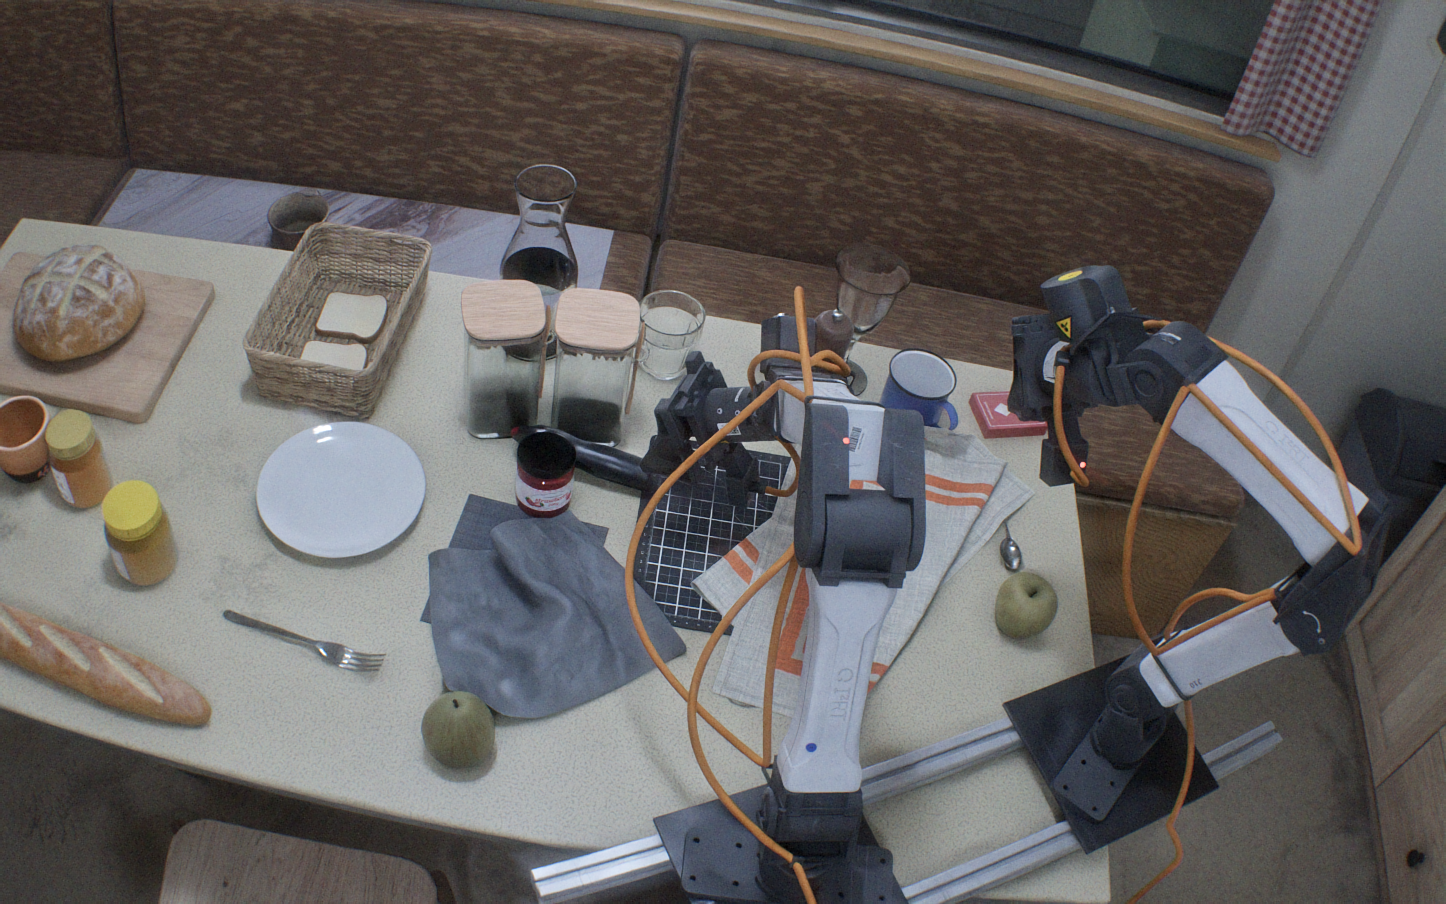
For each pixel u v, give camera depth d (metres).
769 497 1.459
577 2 1.923
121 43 1.967
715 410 1.262
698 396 1.262
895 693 1.306
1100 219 2.109
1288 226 2.157
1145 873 1.982
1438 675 1.944
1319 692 2.301
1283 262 2.223
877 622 0.951
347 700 1.197
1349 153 2.009
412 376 1.506
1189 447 2.066
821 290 2.183
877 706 1.291
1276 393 2.480
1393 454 2.178
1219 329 2.372
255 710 1.169
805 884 1.008
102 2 1.909
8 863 1.646
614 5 1.923
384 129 2.102
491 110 2.060
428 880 1.362
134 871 1.703
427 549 1.339
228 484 1.351
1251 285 2.277
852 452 0.973
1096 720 1.271
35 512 1.272
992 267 2.220
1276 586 1.010
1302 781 2.147
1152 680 1.123
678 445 1.267
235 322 1.523
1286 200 2.114
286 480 1.358
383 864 1.365
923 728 1.280
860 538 0.922
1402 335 2.312
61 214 2.044
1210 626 1.029
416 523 1.360
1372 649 2.210
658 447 1.310
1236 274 2.262
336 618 1.260
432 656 1.250
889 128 2.022
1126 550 1.006
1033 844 1.167
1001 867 1.146
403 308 1.453
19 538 1.244
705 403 1.270
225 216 2.094
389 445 1.409
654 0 1.946
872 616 0.949
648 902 1.845
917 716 1.290
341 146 2.135
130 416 1.376
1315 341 2.361
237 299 1.552
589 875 1.085
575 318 1.364
